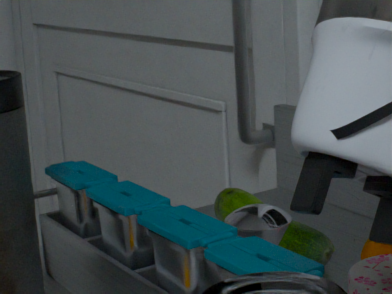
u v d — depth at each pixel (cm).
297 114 34.2
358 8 33.6
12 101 58.2
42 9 182.2
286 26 108.8
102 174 67.0
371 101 32.9
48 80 187.9
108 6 153.6
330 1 35.3
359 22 33.3
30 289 60.4
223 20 121.9
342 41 33.8
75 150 180.0
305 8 107.2
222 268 47.4
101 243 65.1
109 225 61.1
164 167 146.2
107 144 165.2
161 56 141.4
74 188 64.8
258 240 49.9
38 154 197.2
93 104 168.3
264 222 61.1
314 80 34.1
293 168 93.9
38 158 197.6
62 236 67.3
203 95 131.7
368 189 35.6
